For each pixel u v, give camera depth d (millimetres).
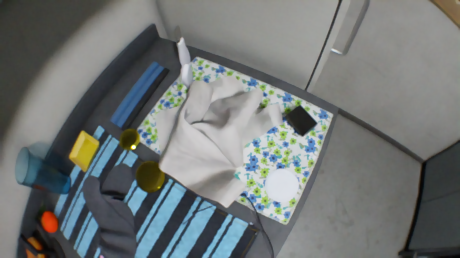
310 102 460
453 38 390
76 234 311
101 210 342
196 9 465
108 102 476
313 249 991
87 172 384
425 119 872
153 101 471
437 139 883
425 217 801
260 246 326
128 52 496
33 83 253
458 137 701
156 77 490
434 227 647
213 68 509
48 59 272
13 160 231
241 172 391
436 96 698
